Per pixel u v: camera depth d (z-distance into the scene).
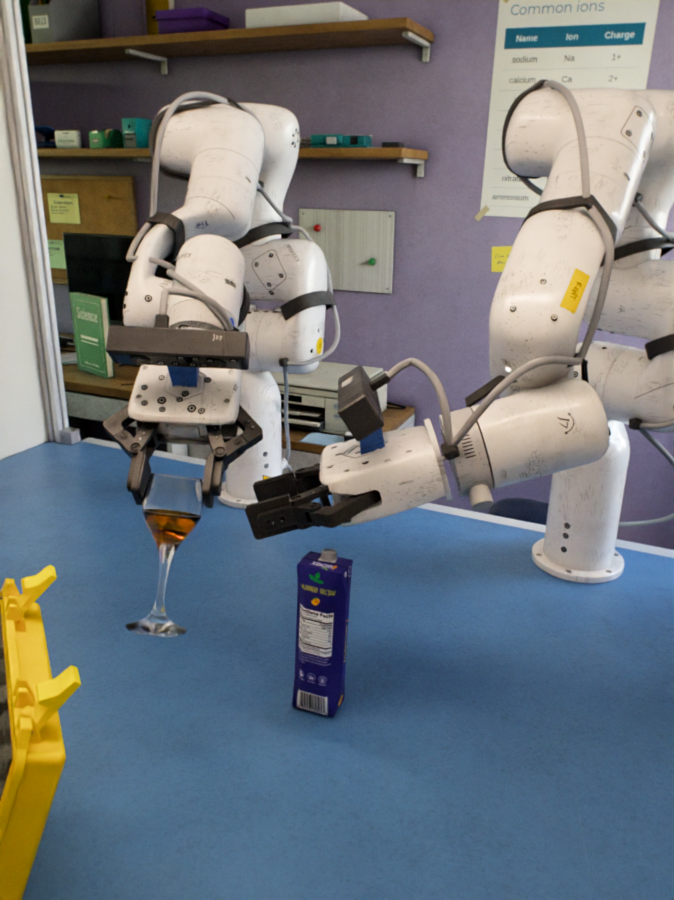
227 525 1.152
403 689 0.787
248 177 0.917
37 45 2.423
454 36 2.149
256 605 0.937
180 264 0.789
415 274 2.413
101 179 2.758
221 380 0.709
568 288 0.596
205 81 2.495
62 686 0.446
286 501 0.631
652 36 1.959
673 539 2.346
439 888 0.566
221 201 0.885
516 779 0.670
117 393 2.290
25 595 0.567
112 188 2.755
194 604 0.938
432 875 0.577
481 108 2.180
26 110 1.302
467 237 2.311
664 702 0.772
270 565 1.035
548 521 1.035
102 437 3.179
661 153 0.802
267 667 0.819
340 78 2.315
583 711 0.758
